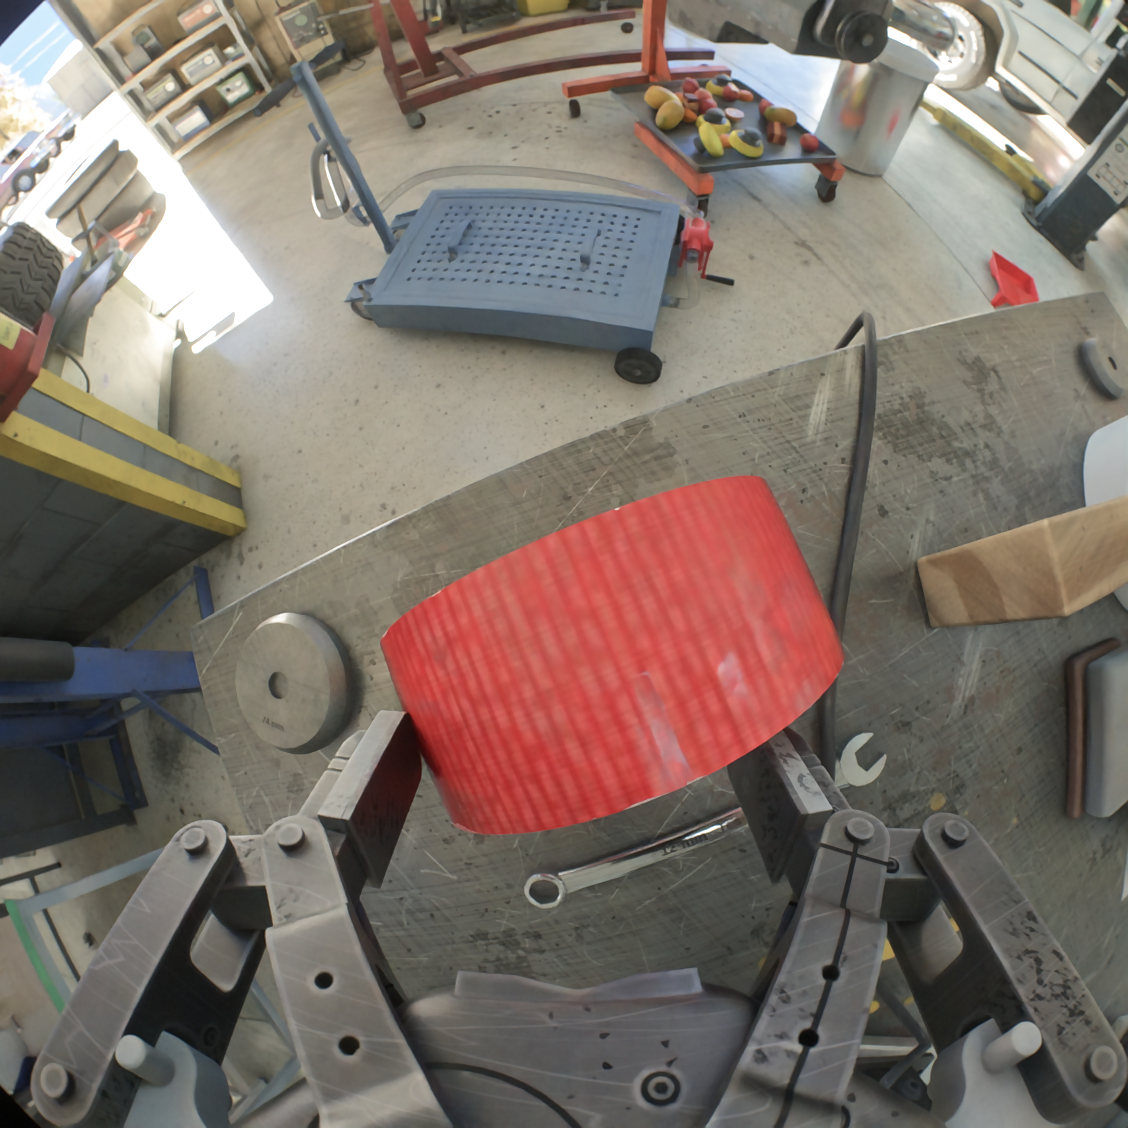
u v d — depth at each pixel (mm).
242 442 1199
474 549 211
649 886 181
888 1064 129
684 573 79
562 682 76
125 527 812
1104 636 182
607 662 75
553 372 1171
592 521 79
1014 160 1236
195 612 1114
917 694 188
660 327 1182
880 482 207
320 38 1421
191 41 887
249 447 1194
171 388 1277
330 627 208
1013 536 130
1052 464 204
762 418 215
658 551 80
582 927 178
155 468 807
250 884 51
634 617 76
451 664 83
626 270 1019
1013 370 216
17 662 391
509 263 1046
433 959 177
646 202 1060
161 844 987
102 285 681
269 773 197
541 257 1040
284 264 1338
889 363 219
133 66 780
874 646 194
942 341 221
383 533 215
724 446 214
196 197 1568
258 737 200
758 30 639
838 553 202
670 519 82
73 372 746
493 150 1384
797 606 89
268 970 907
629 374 1126
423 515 215
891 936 55
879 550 202
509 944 178
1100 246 1268
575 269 1027
